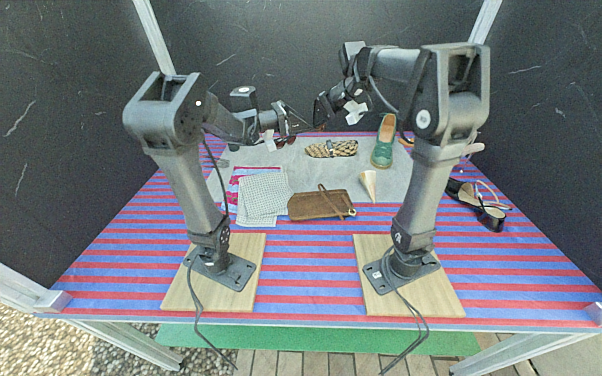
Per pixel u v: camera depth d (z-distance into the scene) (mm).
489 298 497
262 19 850
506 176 746
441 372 973
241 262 554
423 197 389
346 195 750
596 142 512
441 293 493
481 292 508
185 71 982
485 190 775
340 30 865
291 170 897
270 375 980
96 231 660
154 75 350
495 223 628
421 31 859
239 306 483
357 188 800
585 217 532
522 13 690
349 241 625
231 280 518
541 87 634
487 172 826
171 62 956
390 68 401
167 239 647
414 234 432
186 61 955
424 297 487
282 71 969
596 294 498
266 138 674
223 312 489
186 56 942
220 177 439
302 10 828
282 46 907
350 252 598
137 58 816
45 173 533
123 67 755
